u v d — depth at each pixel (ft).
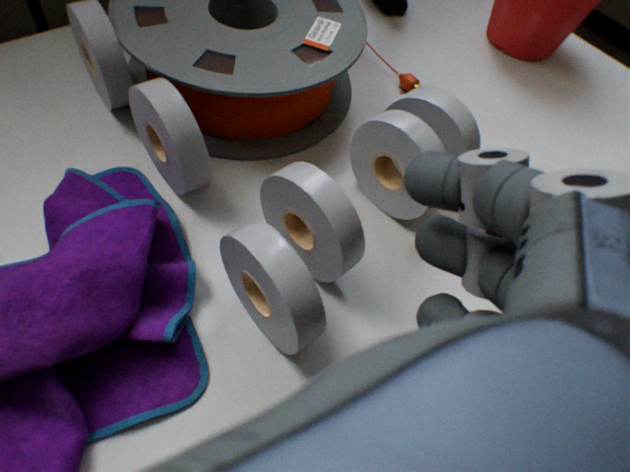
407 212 1.068
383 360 0.177
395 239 1.098
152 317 0.857
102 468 0.757
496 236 0.596
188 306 0.909
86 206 0.930
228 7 1.249
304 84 1.038
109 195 0.979
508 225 0.457
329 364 0.906
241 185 1.128
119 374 0.830
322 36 1.149
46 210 0.903
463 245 0.621
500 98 1.466
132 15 1.098
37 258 0.893
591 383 0.165
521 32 1.513
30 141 1.119
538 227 0.347
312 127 1.258
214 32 1.101
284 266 0.733
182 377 0.847
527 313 0.256
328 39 1.146
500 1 1.523
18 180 1.051
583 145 1.389
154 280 0.896
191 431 0.806
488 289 0.568
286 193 0.879
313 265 0.956
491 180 0.488
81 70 1.283
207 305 0.941
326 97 1.256
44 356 0.708
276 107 1.126
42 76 1.249
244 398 0.848
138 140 1.166
